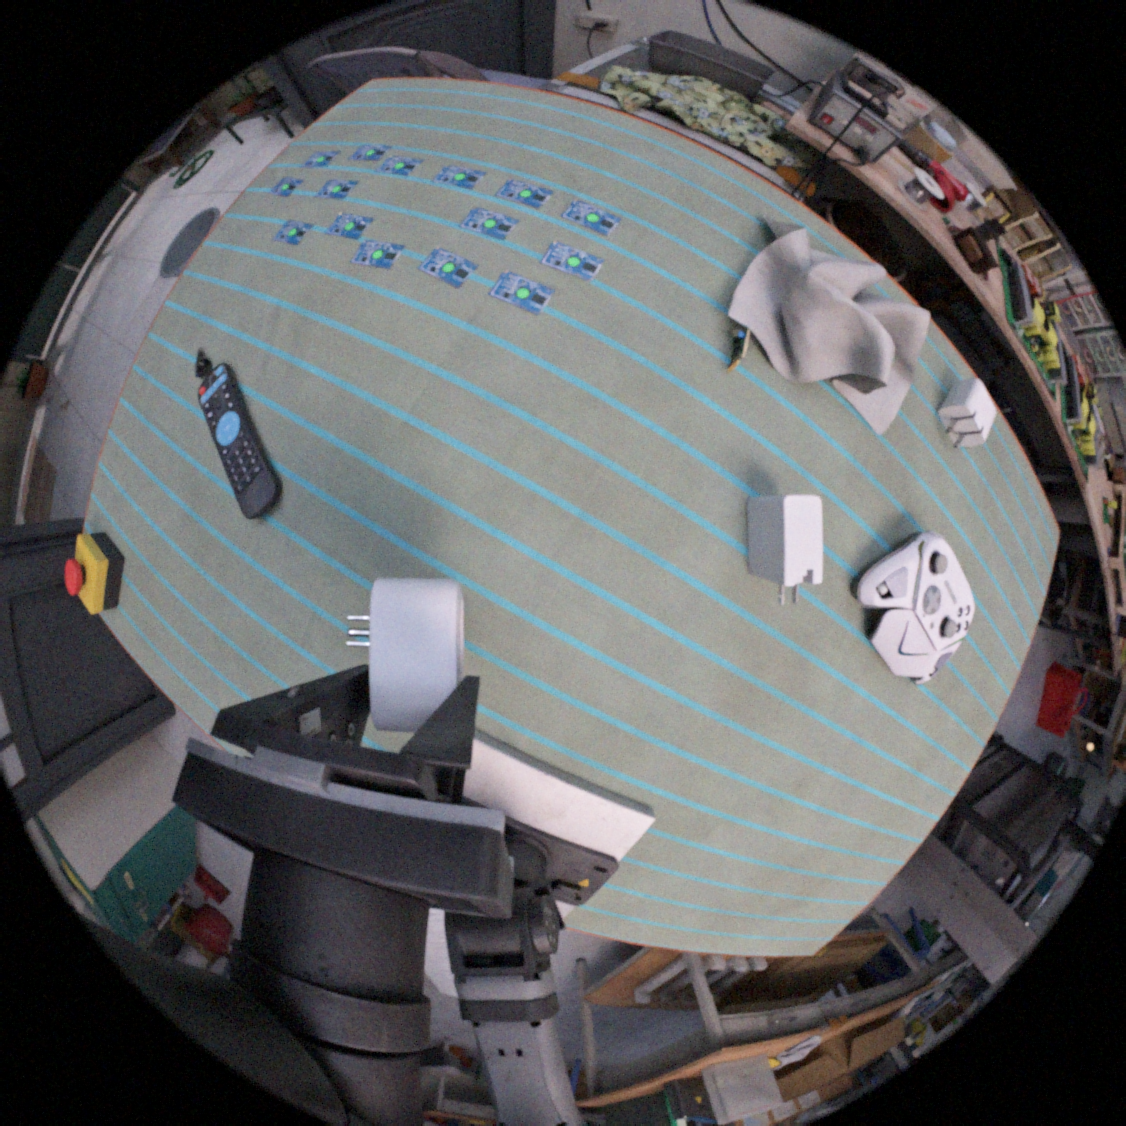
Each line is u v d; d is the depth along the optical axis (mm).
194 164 731
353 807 90
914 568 305
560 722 356
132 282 859
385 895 84
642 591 345
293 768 90
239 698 342
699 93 403
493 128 277
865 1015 560
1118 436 331
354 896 78
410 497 328
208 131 668
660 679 355
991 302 345
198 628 332
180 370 295
